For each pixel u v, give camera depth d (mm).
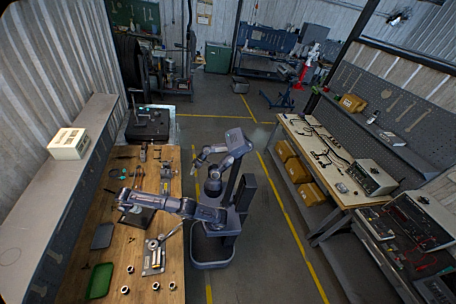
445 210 1598
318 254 2305
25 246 634
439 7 6441
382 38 7172
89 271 1051
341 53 2645
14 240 640
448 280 1338
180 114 4038
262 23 5882
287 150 3140
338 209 1907
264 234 2364
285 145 3238
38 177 827
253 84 6249
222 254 1857
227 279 1917
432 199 1675
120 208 940
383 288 1968
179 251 1217
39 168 928
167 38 5593
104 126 1164
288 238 2386
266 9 5642
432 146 1700
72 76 1209
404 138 1903
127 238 1213
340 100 2411
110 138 1713
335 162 2303
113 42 1974
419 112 1785
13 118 789
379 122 2132
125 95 2371
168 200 880
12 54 786
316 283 2054
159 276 1096
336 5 5988
